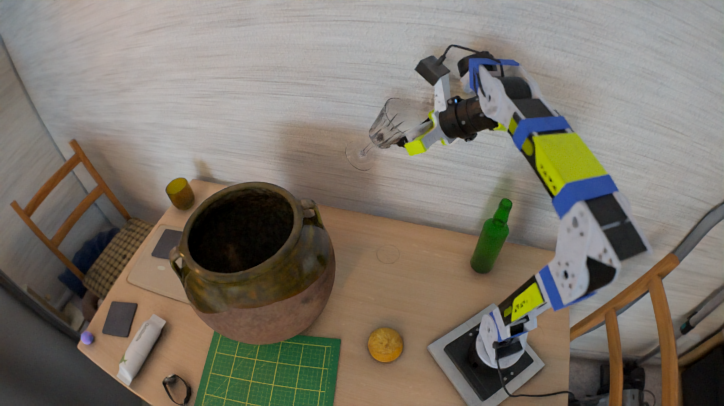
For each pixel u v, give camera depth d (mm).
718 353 821
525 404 568
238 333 502
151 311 727
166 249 847
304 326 565
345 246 856
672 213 613
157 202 1339
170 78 775
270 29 609
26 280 1195
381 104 683
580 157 318
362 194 910
